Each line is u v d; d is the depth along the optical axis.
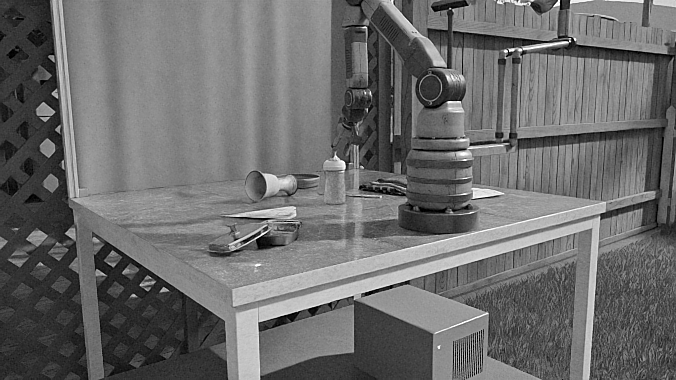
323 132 2.534
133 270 4.072
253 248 1.195
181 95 2.098
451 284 3.458
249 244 1.230
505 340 2.773
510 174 3.711
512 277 3.820
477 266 3.607
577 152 4.225
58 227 1.980
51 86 1.912
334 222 1.447
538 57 3.747
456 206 1.328
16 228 5.513
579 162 4.258
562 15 1.591
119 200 1.817
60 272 2.002
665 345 2.660
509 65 3.559
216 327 2.430
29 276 1.949
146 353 2.253
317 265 1.065
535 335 2.812
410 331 1.791
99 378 1.978
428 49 1.342
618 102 4.539
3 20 1.809
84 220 1.778
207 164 2.193
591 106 4.270
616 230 4.793
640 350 2.603
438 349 1.736
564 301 3.358
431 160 1.306
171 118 2.088
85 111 1.896
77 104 1.876
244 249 1.188
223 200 1.796
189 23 2.082
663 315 2.989
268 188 1.744
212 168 2.210
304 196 1.856
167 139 2.090
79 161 1.900
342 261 1.090
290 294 1.022
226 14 2.172
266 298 0.979
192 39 2.096
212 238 1.288
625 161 4.742
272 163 2.377
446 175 1.306
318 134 2.514
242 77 2.242
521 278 3.628
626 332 2.829
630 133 4.737
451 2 2.017
